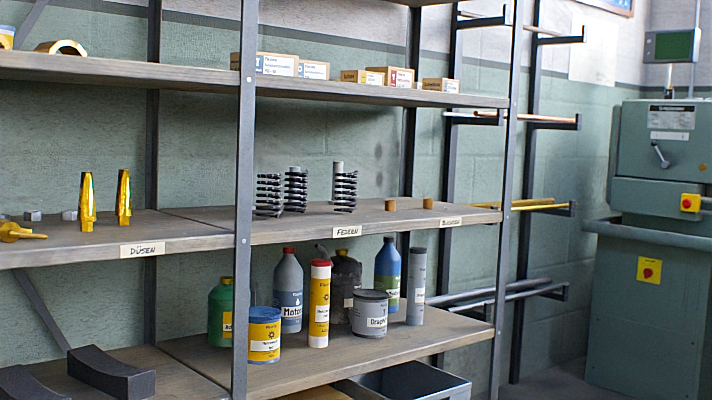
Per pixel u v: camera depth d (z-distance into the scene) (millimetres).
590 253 3386
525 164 2922
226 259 1995
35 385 1381
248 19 1414
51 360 1652
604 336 2994
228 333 1817
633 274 2888
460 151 2640
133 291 1813
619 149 3001
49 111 1621
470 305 2490
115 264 1772
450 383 2150
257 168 2033
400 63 2378
